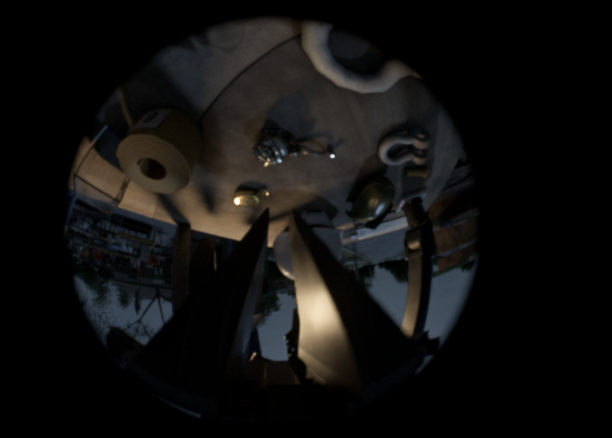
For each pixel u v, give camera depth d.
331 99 0.091
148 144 0.074
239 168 0.186
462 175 0.378
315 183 0.226
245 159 0.171
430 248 0.182
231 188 0.230
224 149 0.151
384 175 0.192
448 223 0.451
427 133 0.074
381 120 0.099
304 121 0.120
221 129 0.123
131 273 6.072
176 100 0.077
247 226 0.407
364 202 0.211
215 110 0.100
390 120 0.095
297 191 0.248
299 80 0.077
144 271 6.946
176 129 0.086
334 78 0.061
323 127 0.125
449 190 0.495
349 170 0.191
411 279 0.200
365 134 0.124
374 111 0.092
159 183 0.123
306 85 0.081
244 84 0.079
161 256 4.528
